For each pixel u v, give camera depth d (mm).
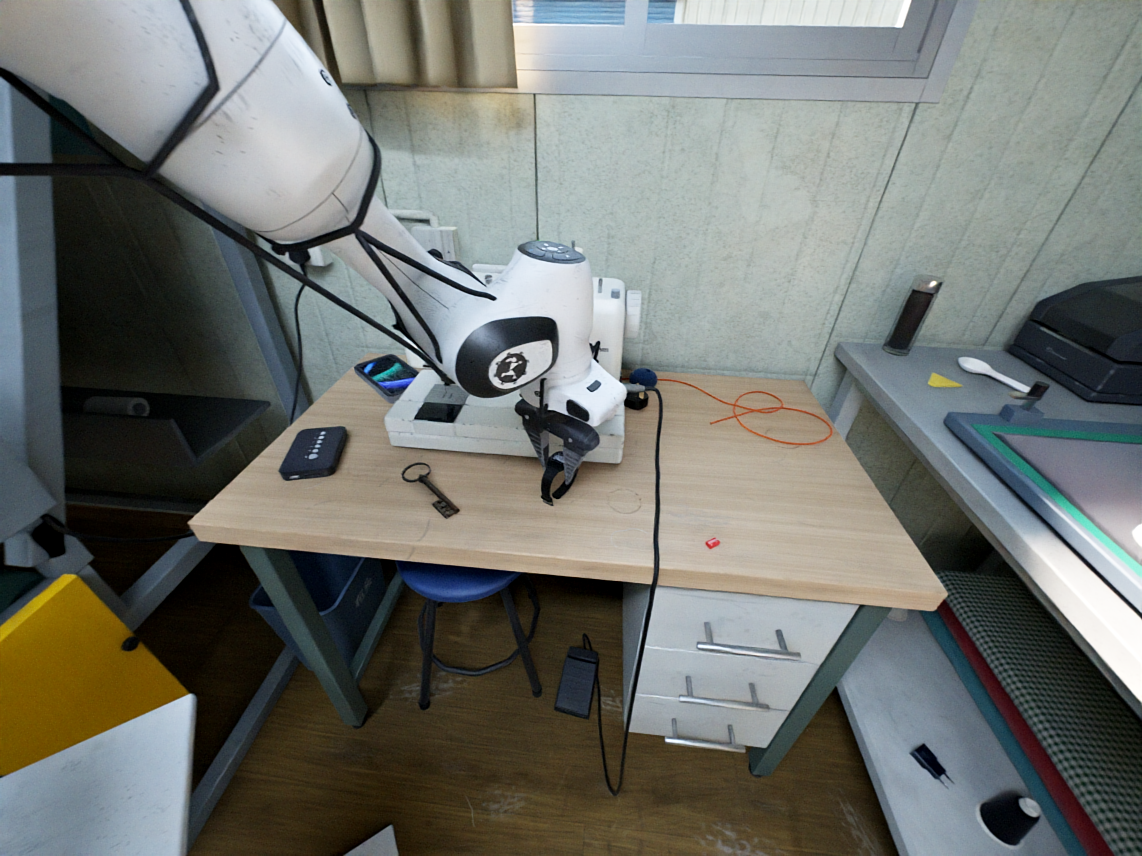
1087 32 677
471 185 877
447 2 655
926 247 861
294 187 250
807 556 611
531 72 766
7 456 562
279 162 239
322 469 708
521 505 678
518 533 633
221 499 675
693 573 592
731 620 695
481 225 917
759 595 655
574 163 839
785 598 653
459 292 437
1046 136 750
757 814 967
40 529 619
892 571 593
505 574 918
